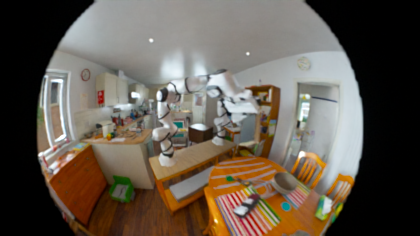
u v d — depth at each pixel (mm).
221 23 667
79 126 769
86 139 854
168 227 697
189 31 856
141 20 474
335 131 355
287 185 501
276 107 1343
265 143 1491
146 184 1227
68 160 328
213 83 439
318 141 1233
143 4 252
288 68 988
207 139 2735
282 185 524
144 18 459
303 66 686
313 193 285
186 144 3079
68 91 416
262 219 320
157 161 909
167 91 615
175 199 1025
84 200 349
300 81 836
